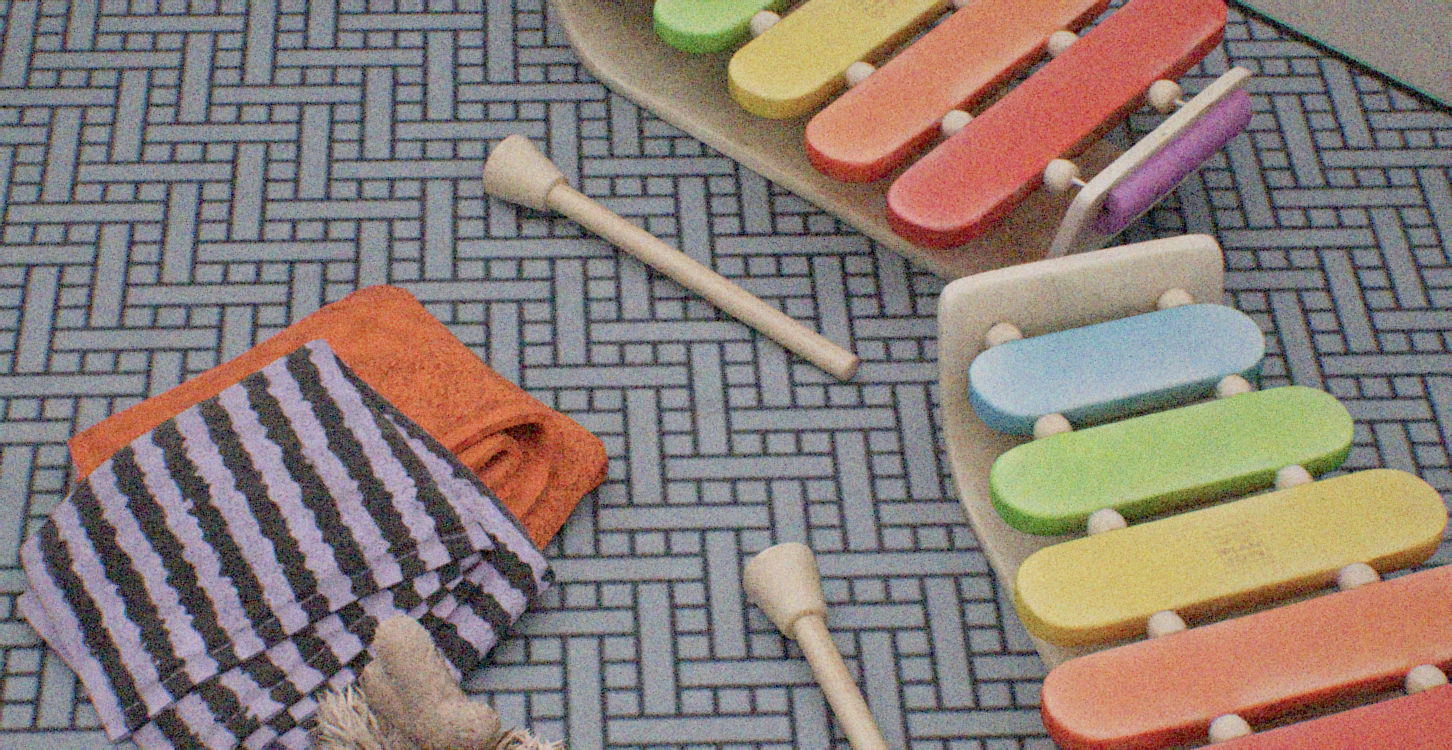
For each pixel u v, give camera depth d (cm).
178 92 122.7
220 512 100.1
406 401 105.3
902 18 117.9
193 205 117.7
